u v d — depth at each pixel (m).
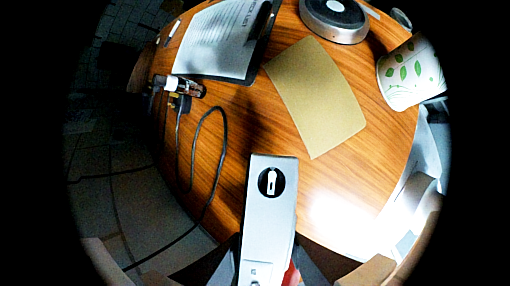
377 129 0.091
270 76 0.144
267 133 0.158
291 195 0.062
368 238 0.616
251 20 0.145
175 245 0.179
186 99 0.208
